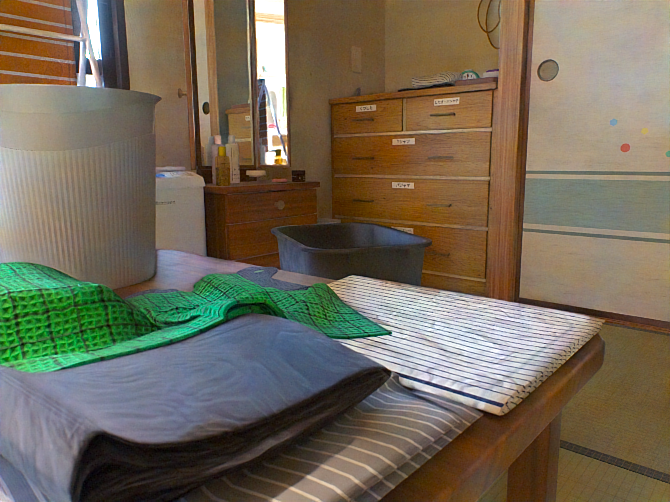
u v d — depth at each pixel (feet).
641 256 5.533
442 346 1.681
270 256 6.143
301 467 0.958
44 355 1.451
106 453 0.733
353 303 2.183
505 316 1.982
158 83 5.923
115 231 2.546
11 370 0.899
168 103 6.041
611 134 5.559
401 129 7.239
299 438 0.970
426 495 0.994
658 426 3.524
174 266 3.129
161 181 5.037
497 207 6.352
